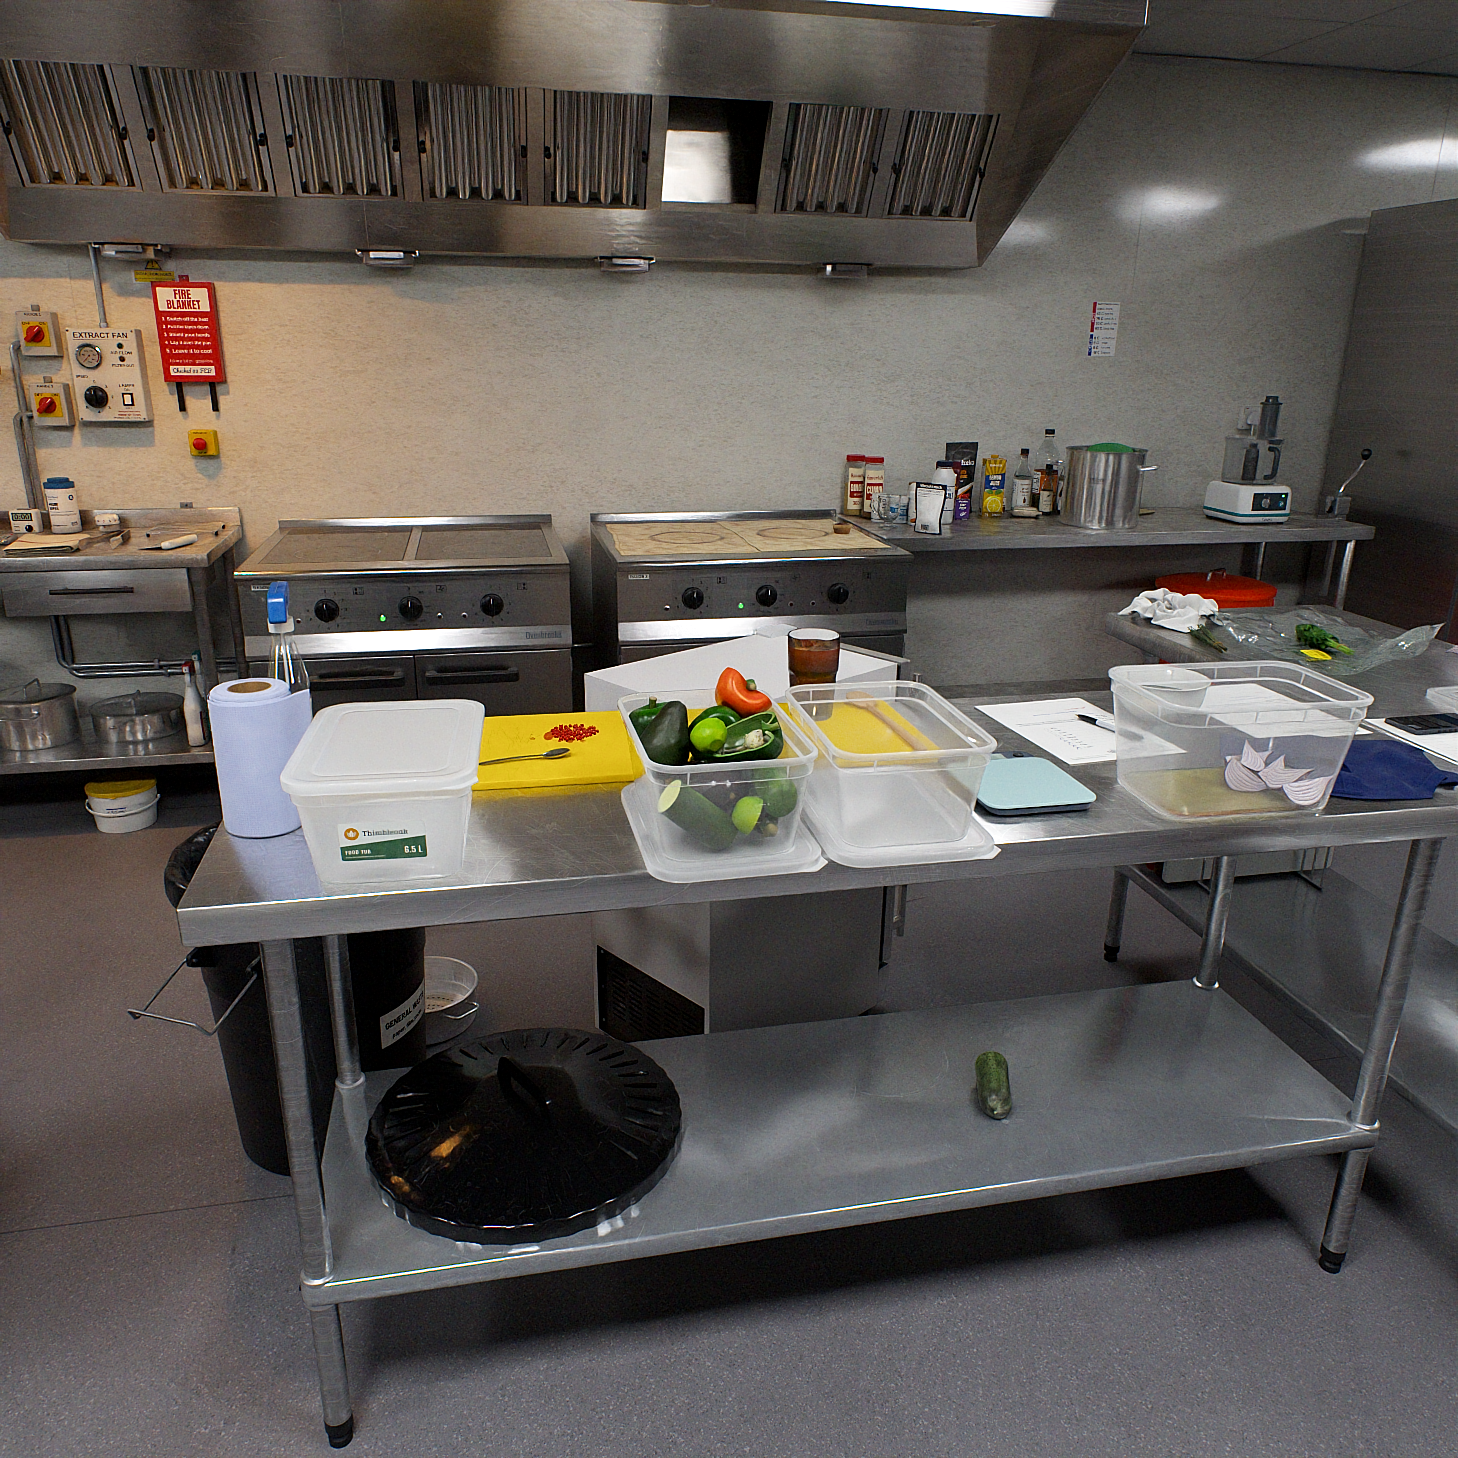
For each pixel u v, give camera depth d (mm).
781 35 3305
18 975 2817
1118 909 2890
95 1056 2504
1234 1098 1930
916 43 3386
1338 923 2523
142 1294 1884
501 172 3495
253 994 1994
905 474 4300
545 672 3349
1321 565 4651
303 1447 1628
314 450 3840
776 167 3588
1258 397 4503
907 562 3453
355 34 3115
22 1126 2280
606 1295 1894
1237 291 4345
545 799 1574
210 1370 1747
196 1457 1612
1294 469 4637
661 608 3376
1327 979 2298
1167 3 3403
